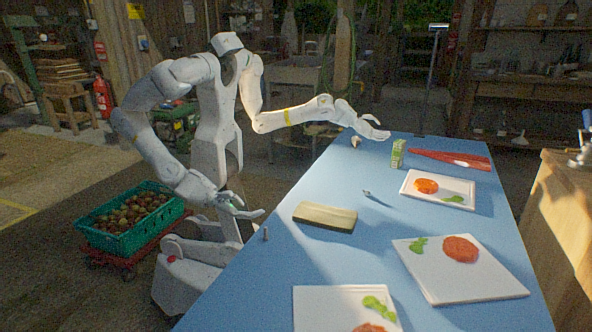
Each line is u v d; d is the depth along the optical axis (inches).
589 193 35.47
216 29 199.46
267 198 109.31
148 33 150.59
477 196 47.80
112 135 170.30
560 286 37.41
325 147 151.93
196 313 29.18
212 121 48.35
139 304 68.97
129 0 138.42
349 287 31.20
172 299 58.60
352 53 90.43
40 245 87.45
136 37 144.68
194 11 178.01
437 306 29.61
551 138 140.75
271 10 256.36
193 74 39.05
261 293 31.24
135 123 42.33
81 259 82.12
